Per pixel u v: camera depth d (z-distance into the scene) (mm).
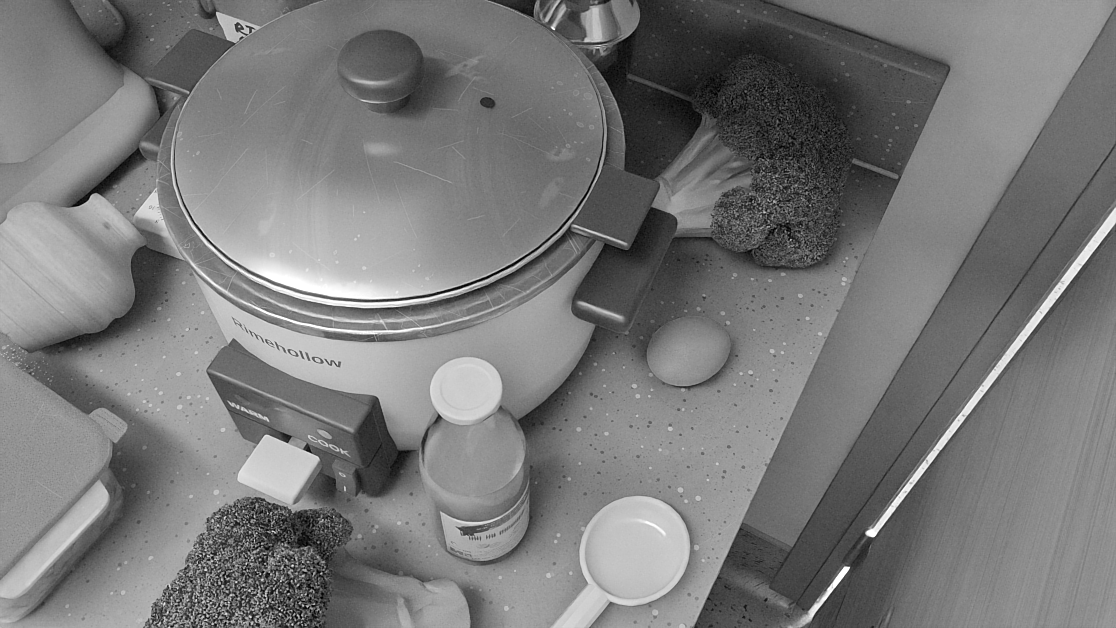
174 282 697
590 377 655
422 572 580
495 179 500
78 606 567
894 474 1089
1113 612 398
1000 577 582
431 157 500
